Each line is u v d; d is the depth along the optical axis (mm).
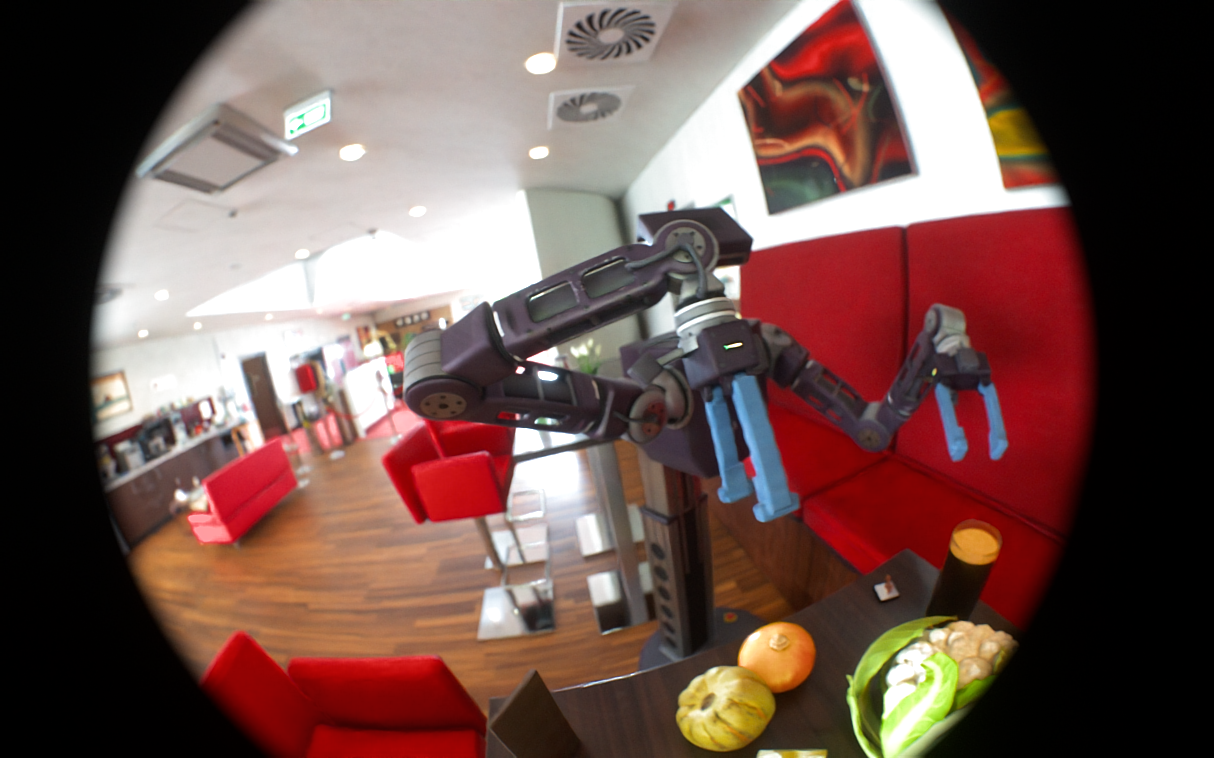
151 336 3247
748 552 1822
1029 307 575
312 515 3093
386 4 806
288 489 3473
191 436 3982
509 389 478
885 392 1224
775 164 1704
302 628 1544
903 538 779
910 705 138
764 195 1900
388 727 434
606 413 558
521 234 6314
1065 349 465
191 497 2647
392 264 7262
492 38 1226
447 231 4732
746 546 1840
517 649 1480
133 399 2934
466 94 1656
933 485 920
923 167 902
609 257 369
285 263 3449
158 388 3518
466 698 469
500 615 1712
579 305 369
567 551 2230
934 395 976
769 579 1594
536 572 2064
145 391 3219
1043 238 487
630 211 4777
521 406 474
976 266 747
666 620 1050
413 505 1356
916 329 1043
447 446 1746
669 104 2240
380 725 430
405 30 992
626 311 413
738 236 643
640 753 263
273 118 1136
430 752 383
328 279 7062
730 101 1932
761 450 290
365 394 6201
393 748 379
